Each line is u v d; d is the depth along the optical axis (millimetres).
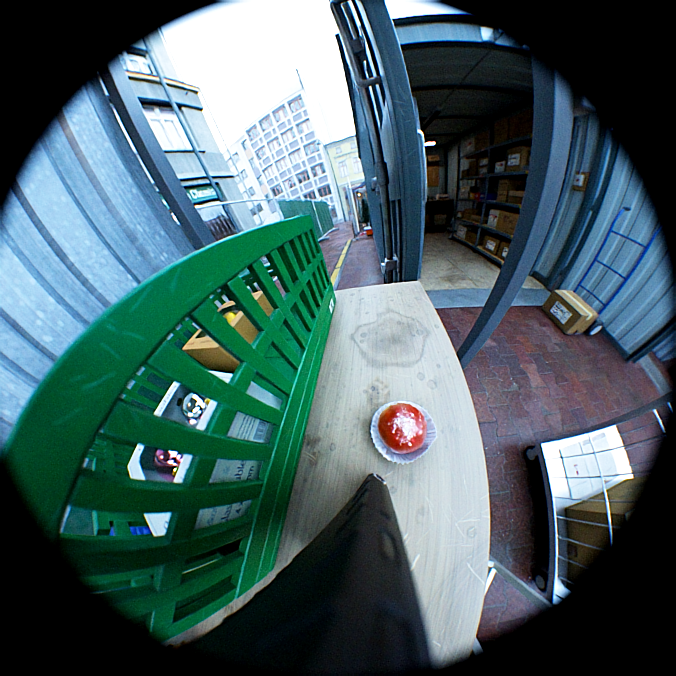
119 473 54
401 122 119
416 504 70
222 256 63
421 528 56
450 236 2502
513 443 423
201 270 53
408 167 180
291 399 119
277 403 144
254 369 85
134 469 60
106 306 142
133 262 184
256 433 110
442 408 112
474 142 829
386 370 160
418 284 256
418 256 318
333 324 247
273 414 96
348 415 138
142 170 126
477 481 63
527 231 136
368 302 262
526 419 451
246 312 84
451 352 146
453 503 60
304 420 139
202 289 54
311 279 180
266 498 71
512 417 504
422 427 83
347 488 93
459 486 66
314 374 169
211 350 169
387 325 208
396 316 215
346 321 242
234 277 73
